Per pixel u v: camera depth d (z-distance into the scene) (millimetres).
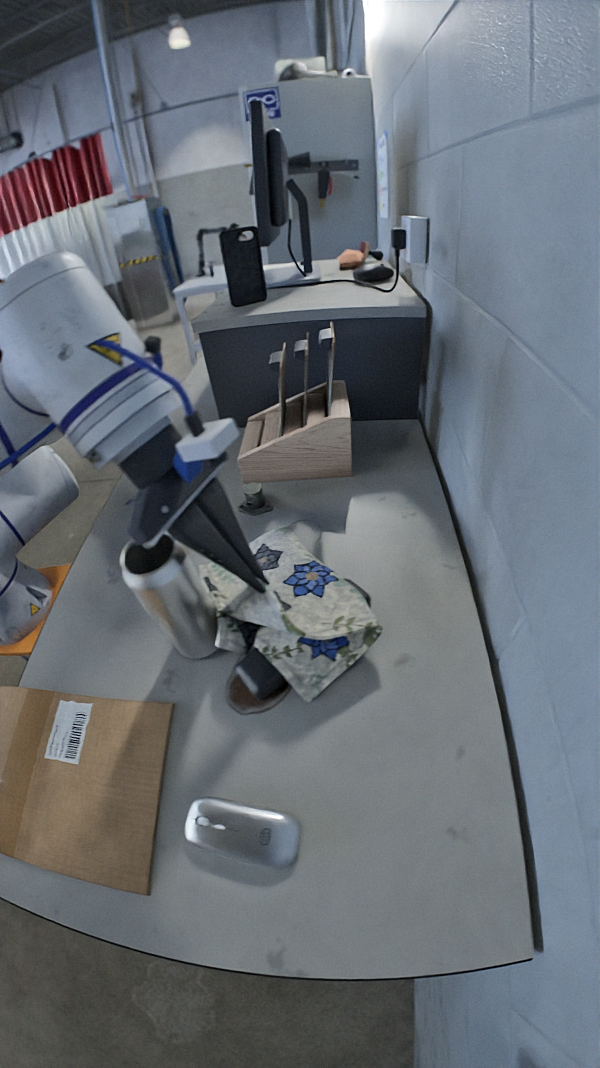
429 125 432
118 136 3168
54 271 215
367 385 729
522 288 293
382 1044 486
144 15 3175
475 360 444
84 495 2207
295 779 339
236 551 378
